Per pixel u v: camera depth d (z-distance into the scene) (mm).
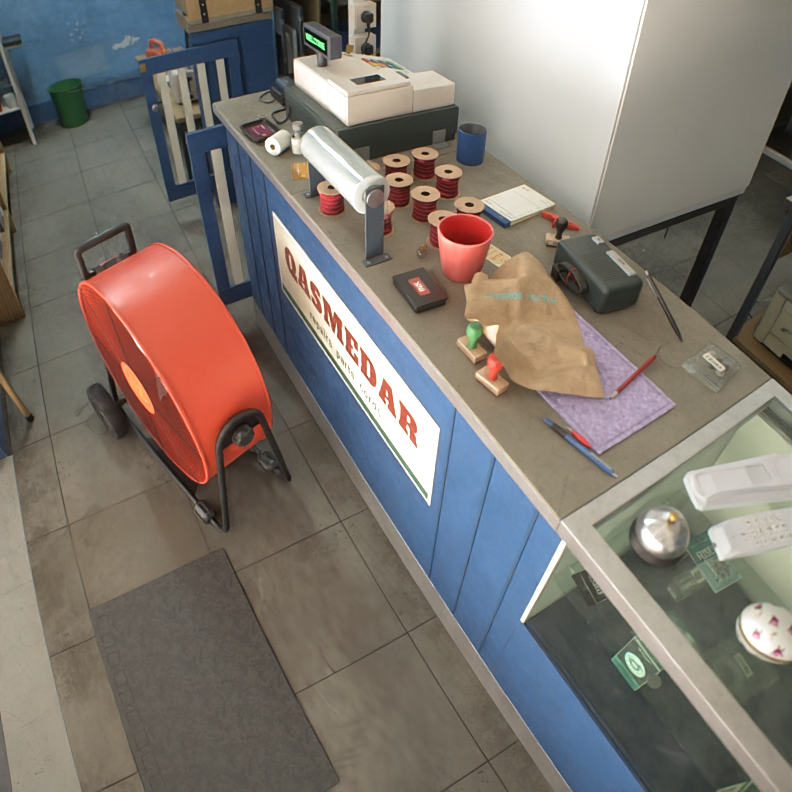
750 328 2205
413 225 1263
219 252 2088
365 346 1331
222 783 1298
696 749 957
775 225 3152
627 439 903
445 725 1431
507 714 1411
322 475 1928
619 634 1110
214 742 1363
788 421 969
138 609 1583
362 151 1422
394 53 1927
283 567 1710
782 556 1047
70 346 2272
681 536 740
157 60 2276
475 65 1598
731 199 1847
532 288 1069
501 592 1155
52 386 2127
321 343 1641
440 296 1082
